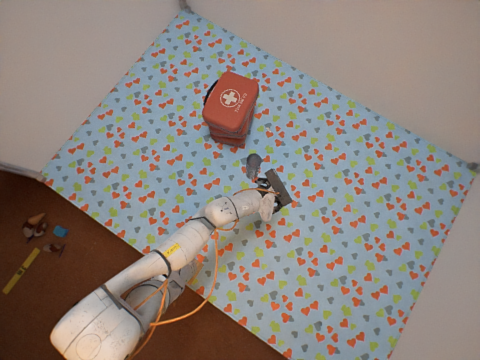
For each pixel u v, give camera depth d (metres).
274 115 1.186
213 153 1.144
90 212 1.085
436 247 1.049
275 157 1.139
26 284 1.746
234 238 1.059
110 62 1.121
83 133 1.168
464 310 0.805
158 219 1.078
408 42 0.822
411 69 0.897
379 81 1.022
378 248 1.049
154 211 1.086
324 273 1.027
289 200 0.659
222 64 1.248
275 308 0.998
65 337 0.292
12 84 0.833
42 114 0.983
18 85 0.850
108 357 0.290
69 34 0.900
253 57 1.257
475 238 0.926
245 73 1.237
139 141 1.158
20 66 0.823
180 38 1.283
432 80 0.888
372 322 0.986
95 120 1.182
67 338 0.291
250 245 1.053
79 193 1.104
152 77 1.233
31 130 0.981
